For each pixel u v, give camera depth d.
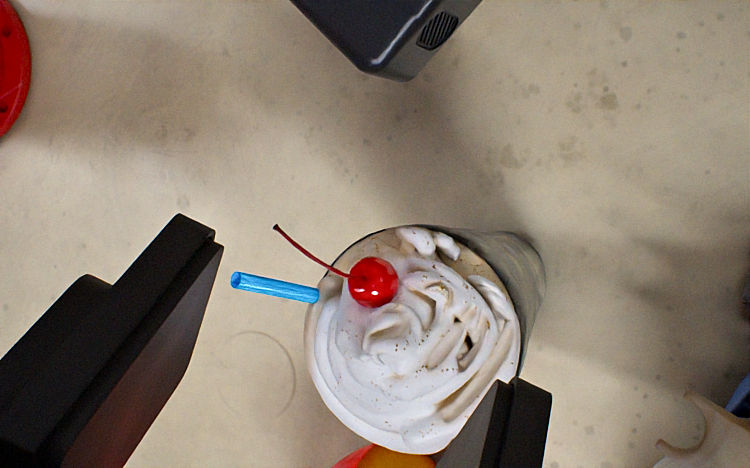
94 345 0.087
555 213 0.484
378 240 0.335
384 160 0.518
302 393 0.549
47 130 0.605
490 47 0.490
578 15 0.471
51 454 0.079
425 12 0.279
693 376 0.464
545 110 0.481
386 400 0.308
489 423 0.100
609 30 0.466
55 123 0.602
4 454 0.078
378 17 0.282
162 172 0.574
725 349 0.457
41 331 0.095
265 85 0.542
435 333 0.301
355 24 0.285
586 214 0.478
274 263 0.549
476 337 0.310
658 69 0.459
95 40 0.585
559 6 0.474
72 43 0.592
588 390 0.485
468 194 0.501
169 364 0.109
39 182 0.611
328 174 0.531
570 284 0.484
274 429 0.559
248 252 0.555
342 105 0.525
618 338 0.477
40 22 0.600
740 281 0.452
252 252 0.554
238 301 0.561
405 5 0.279
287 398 0.553
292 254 0.544
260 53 0.542
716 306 0.457
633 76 0.463
